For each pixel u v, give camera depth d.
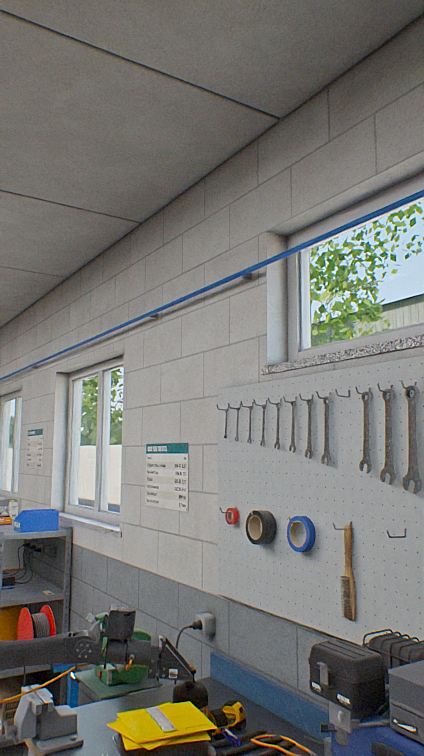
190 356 2.696
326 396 1.869
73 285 4.151
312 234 2.202
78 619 3.606
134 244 3.318
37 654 1.354
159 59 1.903
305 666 1.919
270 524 2.034
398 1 1.656
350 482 1.784
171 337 2.865
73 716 1.824
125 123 2.270
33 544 4.376
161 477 2.836
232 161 2.519
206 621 2.347
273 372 2.165
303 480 1.961
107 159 2.547
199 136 2.360
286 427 2.055
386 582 1.643
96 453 3.827
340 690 1.168
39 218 3.185
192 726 1.551
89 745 1.775
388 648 1.292
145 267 3.173
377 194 1.944
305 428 1.972
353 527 1.761
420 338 1.628
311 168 2.080
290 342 2.263
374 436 1.719
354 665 1.153
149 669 1.367
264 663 2.094
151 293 3.088
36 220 3.213
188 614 2.546
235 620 2.258
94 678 2.417
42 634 3.121
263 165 2.326
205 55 1.883
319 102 2.070
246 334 2.337
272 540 2.049
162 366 2.922
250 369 2.297
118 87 2.048
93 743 1.787
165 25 1.752
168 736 1.499
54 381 4.351
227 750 1.712
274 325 2.249
